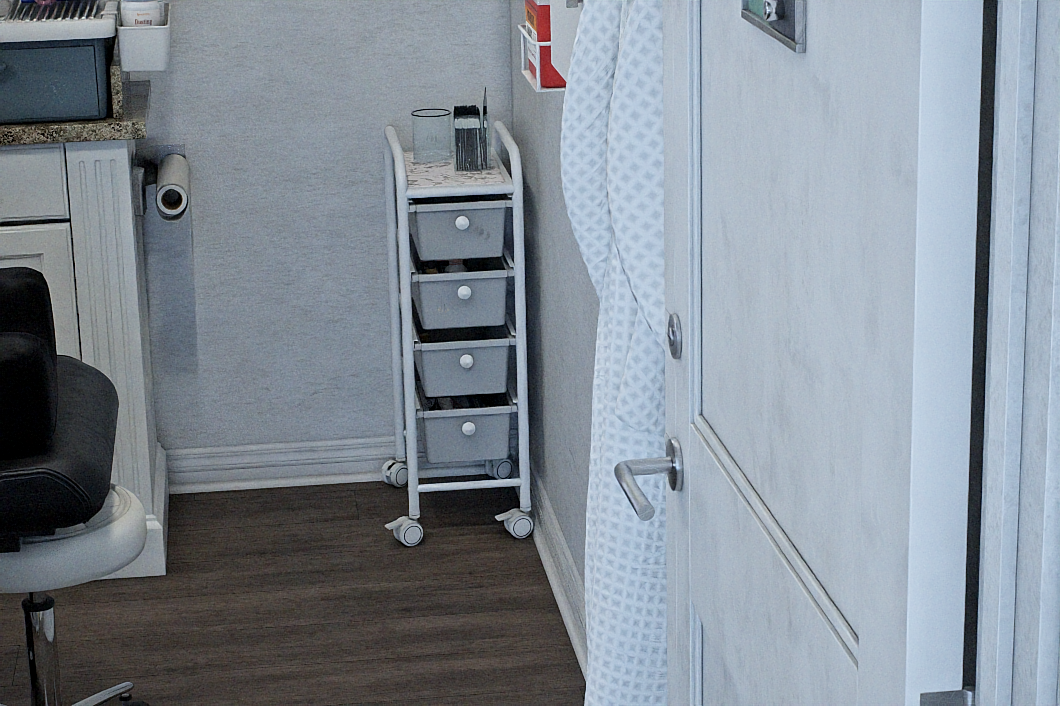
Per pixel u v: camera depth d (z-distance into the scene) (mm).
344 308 5211
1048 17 1392
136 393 4696
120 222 4598
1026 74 1419
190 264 5140
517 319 4826
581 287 4246
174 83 5028
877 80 1589
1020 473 1491
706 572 2249
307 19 5026
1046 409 1436
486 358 4844
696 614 2329
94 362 4670
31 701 3857
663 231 2589
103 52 4517
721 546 2175
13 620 4587
